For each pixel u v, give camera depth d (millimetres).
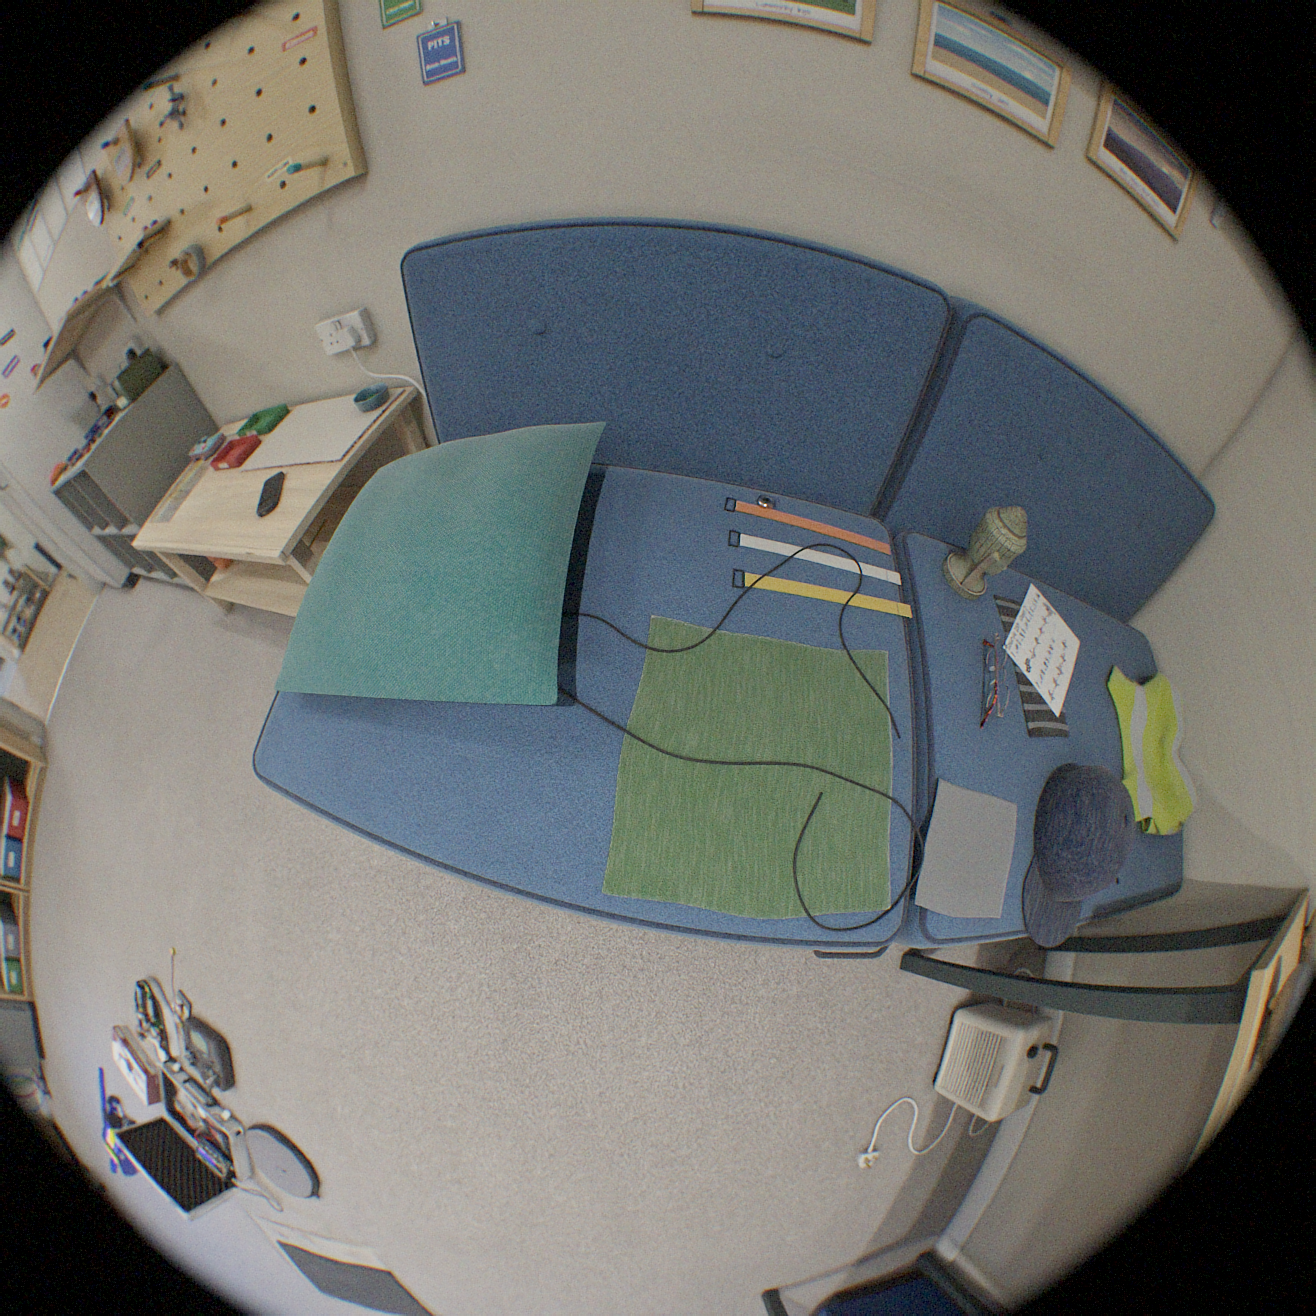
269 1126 358
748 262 372
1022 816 364
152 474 657
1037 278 255
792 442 577
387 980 627
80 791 691
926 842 365
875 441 531
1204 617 312
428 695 362
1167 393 221
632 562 523
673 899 356
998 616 492
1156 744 356
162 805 736
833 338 426
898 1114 448
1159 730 361
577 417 623
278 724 428
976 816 371
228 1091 376
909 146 183
